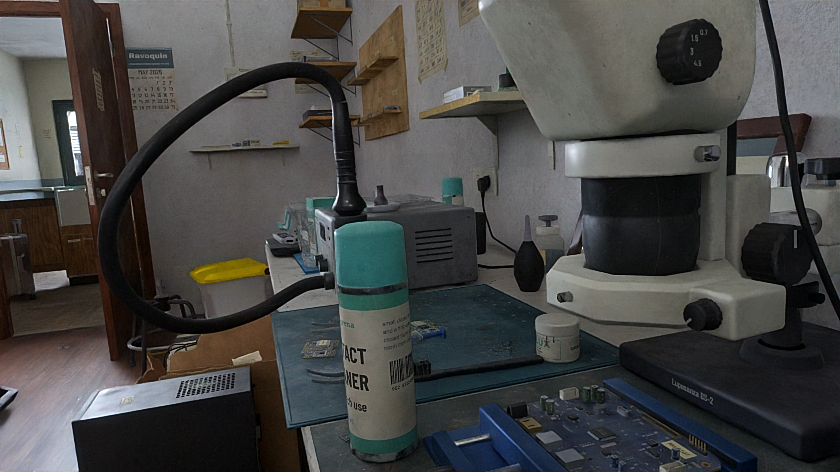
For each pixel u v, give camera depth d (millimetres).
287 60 3812
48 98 7287
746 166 705
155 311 771
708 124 333
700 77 287
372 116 2415
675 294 316
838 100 615
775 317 303
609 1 284
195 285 3793
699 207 351
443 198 1453
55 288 5051
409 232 964
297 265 1332
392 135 2499
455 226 989
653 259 341
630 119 307
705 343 556
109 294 2871
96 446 1326
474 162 1623
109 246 703
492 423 413
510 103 1148
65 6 2666
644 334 692
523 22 323
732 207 375
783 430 397
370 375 417
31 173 7049
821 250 437
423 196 2139
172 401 1385
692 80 289
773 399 428
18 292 4505
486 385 557
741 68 326
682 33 281
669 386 507
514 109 1318
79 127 2742
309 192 3961
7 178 6337
